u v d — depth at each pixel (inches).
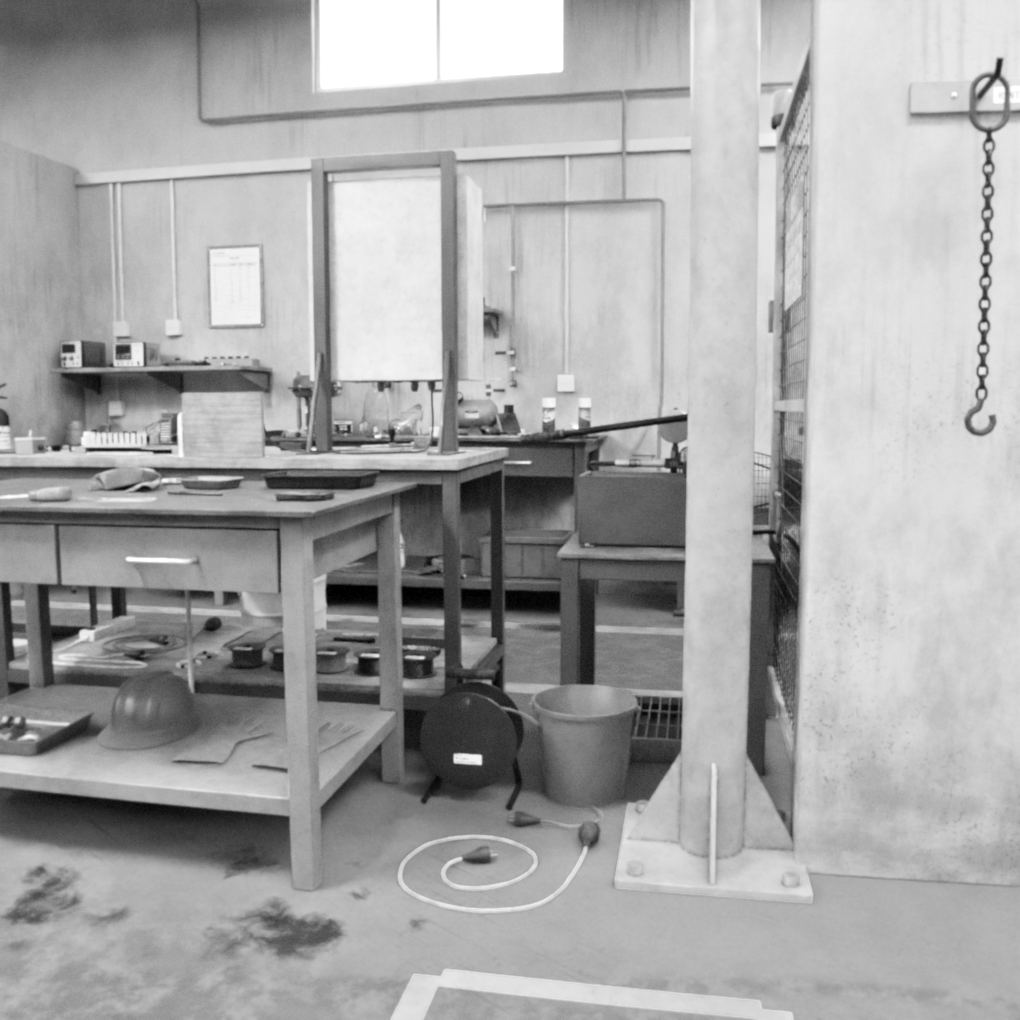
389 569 97.26
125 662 113.92
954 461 73.93
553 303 197.69
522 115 194.83
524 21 194.94
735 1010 61.13
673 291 192.94
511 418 193.65
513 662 147.15
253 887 77.51
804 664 77.86
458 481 101.47
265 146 205.69
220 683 108.56
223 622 174.48
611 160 192.49
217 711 98.48
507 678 138.47
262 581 74.97
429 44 199.06
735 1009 61.23
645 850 82.52
